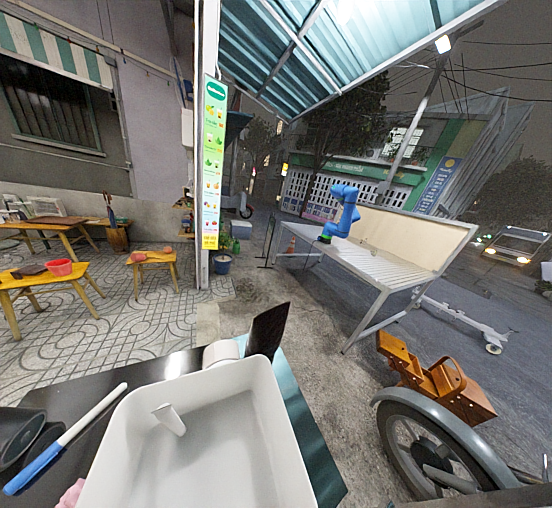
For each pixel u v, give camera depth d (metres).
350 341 1.252
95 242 2.061
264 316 0.328
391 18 0.891
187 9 1.468
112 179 2.452
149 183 2.079
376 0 0.833
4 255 1.420
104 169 2.352
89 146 2.141
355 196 1.233
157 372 0.336
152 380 0.321
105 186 2.453
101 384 0.294
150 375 0.328
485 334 1.847
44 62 1.294
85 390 0.280
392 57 1.072
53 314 1.059
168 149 1.994
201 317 1.358
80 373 0.809
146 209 2.209
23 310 1.031
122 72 1.515
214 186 1.263
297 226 2.260
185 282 1.740
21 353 0.819
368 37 1.028
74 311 1.118
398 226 1.931
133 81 1.577
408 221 1.831
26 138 1.841
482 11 0.702
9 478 0.186
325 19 1.015
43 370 0.780
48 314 1.050
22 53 1.225
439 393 0.947
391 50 1.037
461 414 0.875
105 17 1.315
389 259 1.701
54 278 0.892
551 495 0.092
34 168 2.022
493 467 0.468
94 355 0.902
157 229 2.403
